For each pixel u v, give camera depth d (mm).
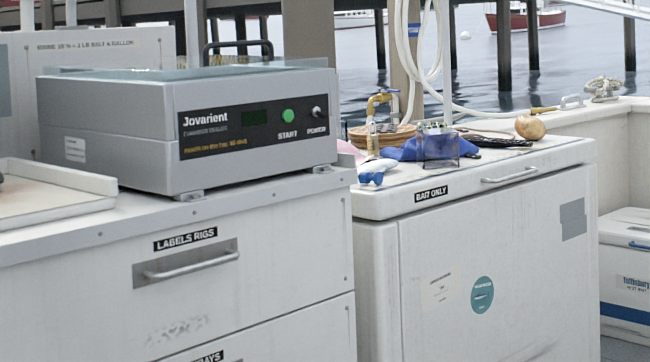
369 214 1639
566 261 2113
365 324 1668
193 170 1344
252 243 1413
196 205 1317
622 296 3058
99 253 1217
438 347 1764
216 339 1372
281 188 1438
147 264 1271
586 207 2183
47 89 1548
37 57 1684
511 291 1947
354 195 1662
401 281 1681
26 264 1142
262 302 1430
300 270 1489
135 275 1257
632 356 2933
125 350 1250
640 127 3497
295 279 1481
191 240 1327
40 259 1155
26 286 1142
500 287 1916
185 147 1333
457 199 1843
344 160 1584
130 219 1237
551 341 2072
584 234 2172
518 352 1972
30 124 1677
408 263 1692
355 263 1674
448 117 2567
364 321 1669
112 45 1799
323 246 1527
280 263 1457
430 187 1735
